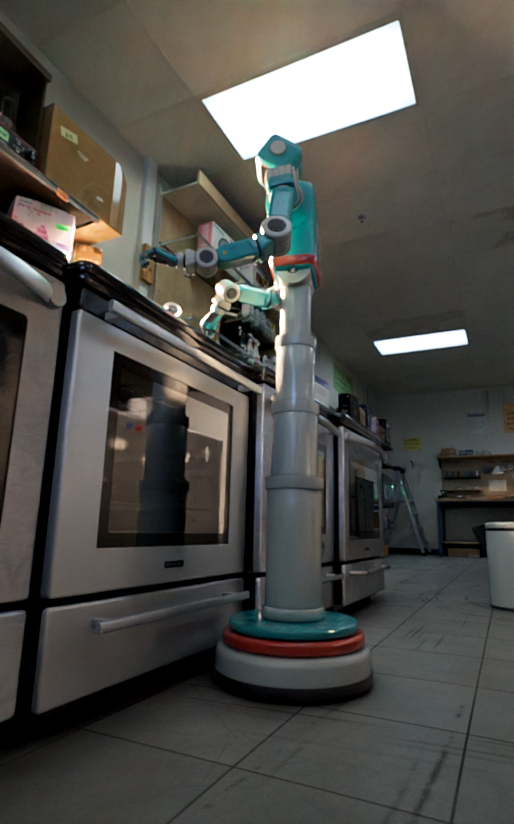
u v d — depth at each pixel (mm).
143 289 3254
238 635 1200
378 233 4263
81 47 2661
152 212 3404
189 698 1120
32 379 920
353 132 3180
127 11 2472
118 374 1098
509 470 8055
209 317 1550
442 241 4354
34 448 912
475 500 7695
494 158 3377
